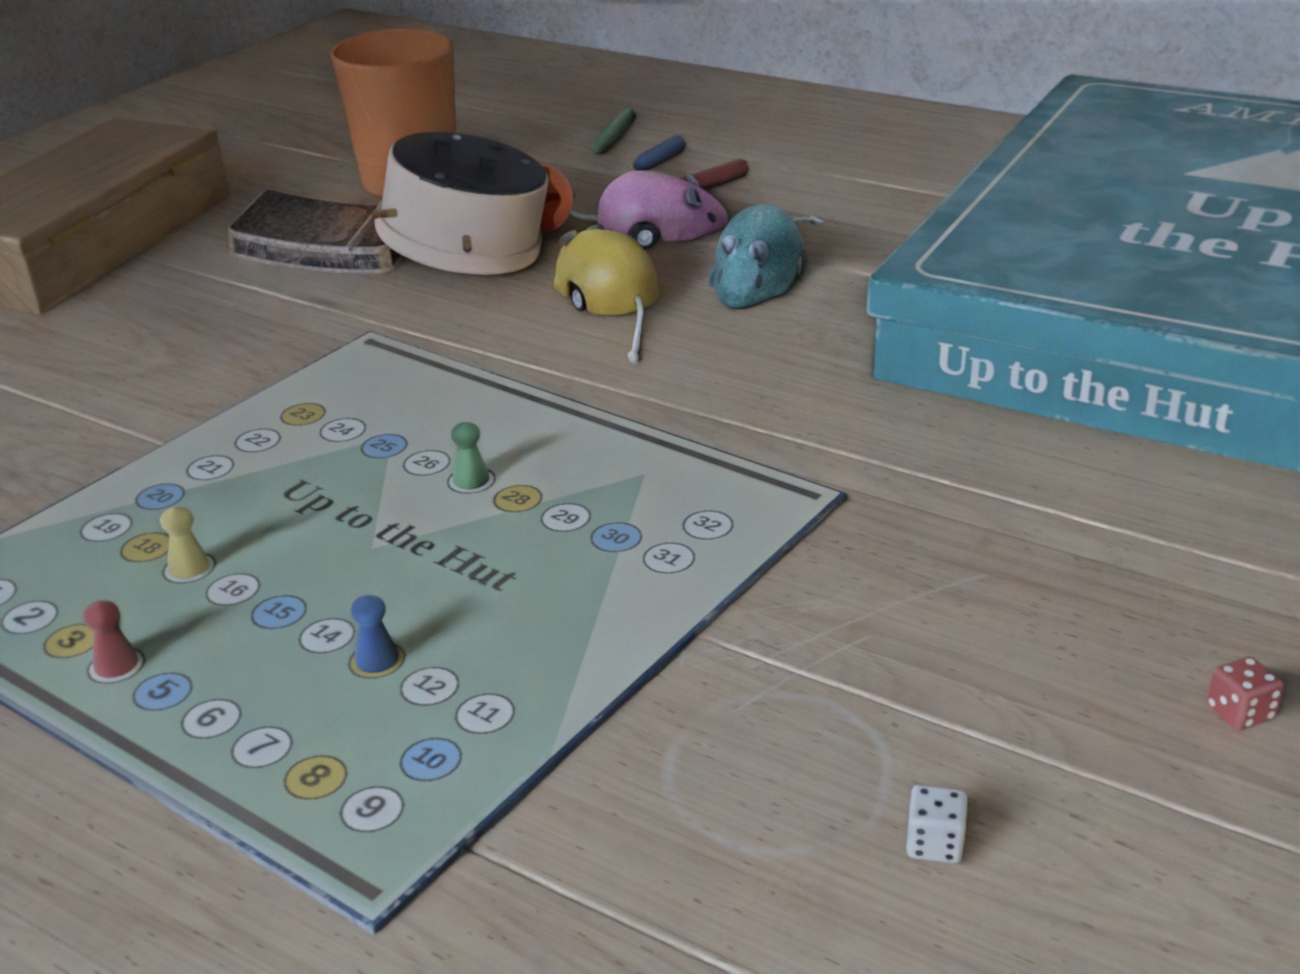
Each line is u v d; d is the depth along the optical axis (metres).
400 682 0.507
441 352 0.710
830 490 0.594
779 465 0.617
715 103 0.983
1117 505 0.583
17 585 0.562
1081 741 0.476
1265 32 0.867
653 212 0.789
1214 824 0.445
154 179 0.820
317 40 1.131
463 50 1.097
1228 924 0.415
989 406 0.649
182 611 0.545
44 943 0.425
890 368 0.666
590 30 1.112
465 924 0.424
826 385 0.670
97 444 0.652
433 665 0.514
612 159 0.907
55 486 0.625
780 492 0.594
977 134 0.917
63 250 0.766
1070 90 0.826
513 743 0.480
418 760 0.476
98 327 0.745
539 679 0.506
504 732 0.485
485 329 0.728
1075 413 0.632
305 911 0.431
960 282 0.636
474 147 0.788
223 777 0.473
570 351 0.706
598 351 0.705
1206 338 0.587
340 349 0.710
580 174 0.889
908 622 0.528
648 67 1.049
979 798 0.457
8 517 0.607
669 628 0.526
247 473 0.621
